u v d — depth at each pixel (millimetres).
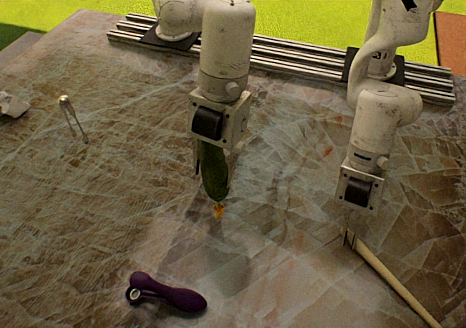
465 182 867
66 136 972
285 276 710
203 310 666
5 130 988
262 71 1174
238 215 804
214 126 546
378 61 1059
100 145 950
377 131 648
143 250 747
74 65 1197
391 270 718
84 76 1156
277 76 1155
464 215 804
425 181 869
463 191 849
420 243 758
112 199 833
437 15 3558
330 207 819
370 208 678
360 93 676
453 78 1149
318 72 1123
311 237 767
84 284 699
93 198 835
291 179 873
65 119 1018
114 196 839
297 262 729
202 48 529
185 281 703
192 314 661
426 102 1064
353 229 780
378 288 694
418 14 627
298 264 726
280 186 859
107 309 667
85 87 1117
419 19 631
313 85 1124
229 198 835
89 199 833
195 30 569
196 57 1226
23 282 702
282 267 722
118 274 712
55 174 884
